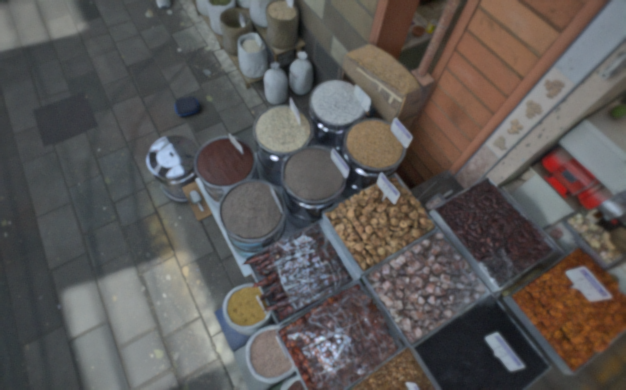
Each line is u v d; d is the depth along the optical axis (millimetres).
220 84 3952
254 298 2276
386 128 2383
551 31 1577
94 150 3505
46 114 3684
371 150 2296
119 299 2857
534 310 1878
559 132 1737
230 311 2233
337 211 2222
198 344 2720
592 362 2748
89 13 4431
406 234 2097
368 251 2117
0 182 3306
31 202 3228
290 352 1896
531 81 1753
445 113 2404
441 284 1914
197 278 2954
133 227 3142
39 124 3622
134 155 3489
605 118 1741
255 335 2161
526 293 1934
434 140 2629
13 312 2790
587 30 1431
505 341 1835
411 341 1885
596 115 1748
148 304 2847
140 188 3323
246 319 2223
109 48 4158
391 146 2316
